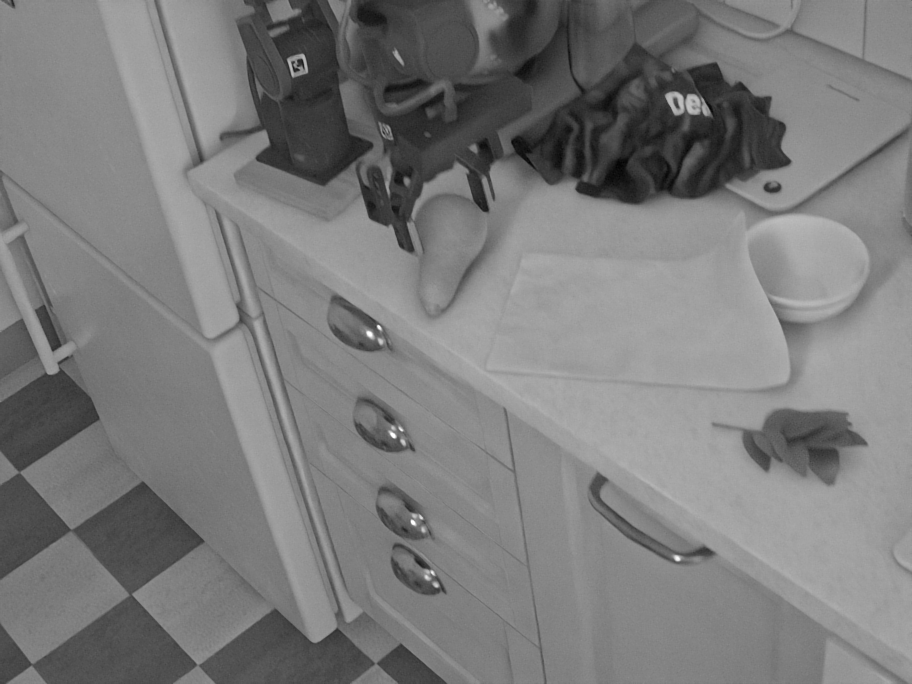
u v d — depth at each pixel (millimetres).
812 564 1010
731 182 1328
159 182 1496
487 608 1623
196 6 1419
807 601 1002
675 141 1308
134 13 1371
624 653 1401
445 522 1574
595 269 1284
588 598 1411
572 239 1322
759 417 1125
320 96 1375
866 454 1081
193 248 1567
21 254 2586
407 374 1430
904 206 1252
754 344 1168
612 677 1460
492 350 1222
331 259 1346
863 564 1003
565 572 1399
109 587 2259
